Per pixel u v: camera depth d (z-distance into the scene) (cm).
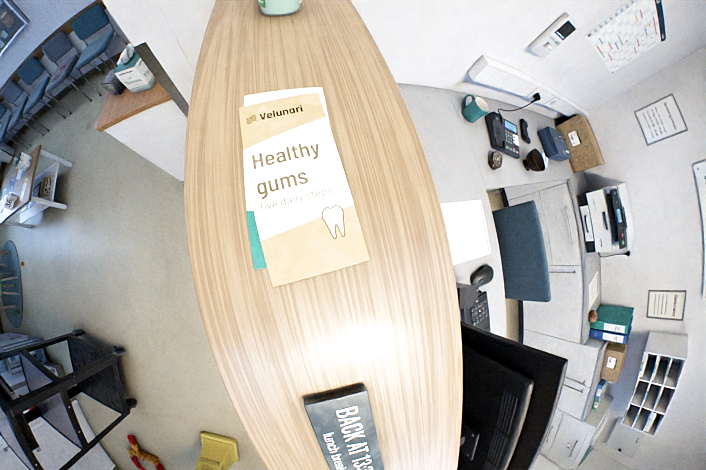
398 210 21.5
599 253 86.2
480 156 69.1
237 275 18.3
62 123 98.3
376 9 35.5
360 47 24.3
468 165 67.3
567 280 94.9
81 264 95.6
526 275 56.9
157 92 47.5
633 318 50.2
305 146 20.7
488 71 53.1
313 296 19.2
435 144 65.9
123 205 110.0
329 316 19.1
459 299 46.6
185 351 106.2
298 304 18.9
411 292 20.6
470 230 63.6
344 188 20.7
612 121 56.5
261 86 21.1
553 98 62.2
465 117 70.0
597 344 64.5
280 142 20.4
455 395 19.8
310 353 18.4
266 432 16.2
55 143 95.1
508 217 61.5
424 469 17.6
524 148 76.6
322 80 22.4
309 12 24.4
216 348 17.0
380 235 20.8
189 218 18.2
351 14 25.6
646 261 45.3
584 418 51.3
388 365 19.3
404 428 18.4
